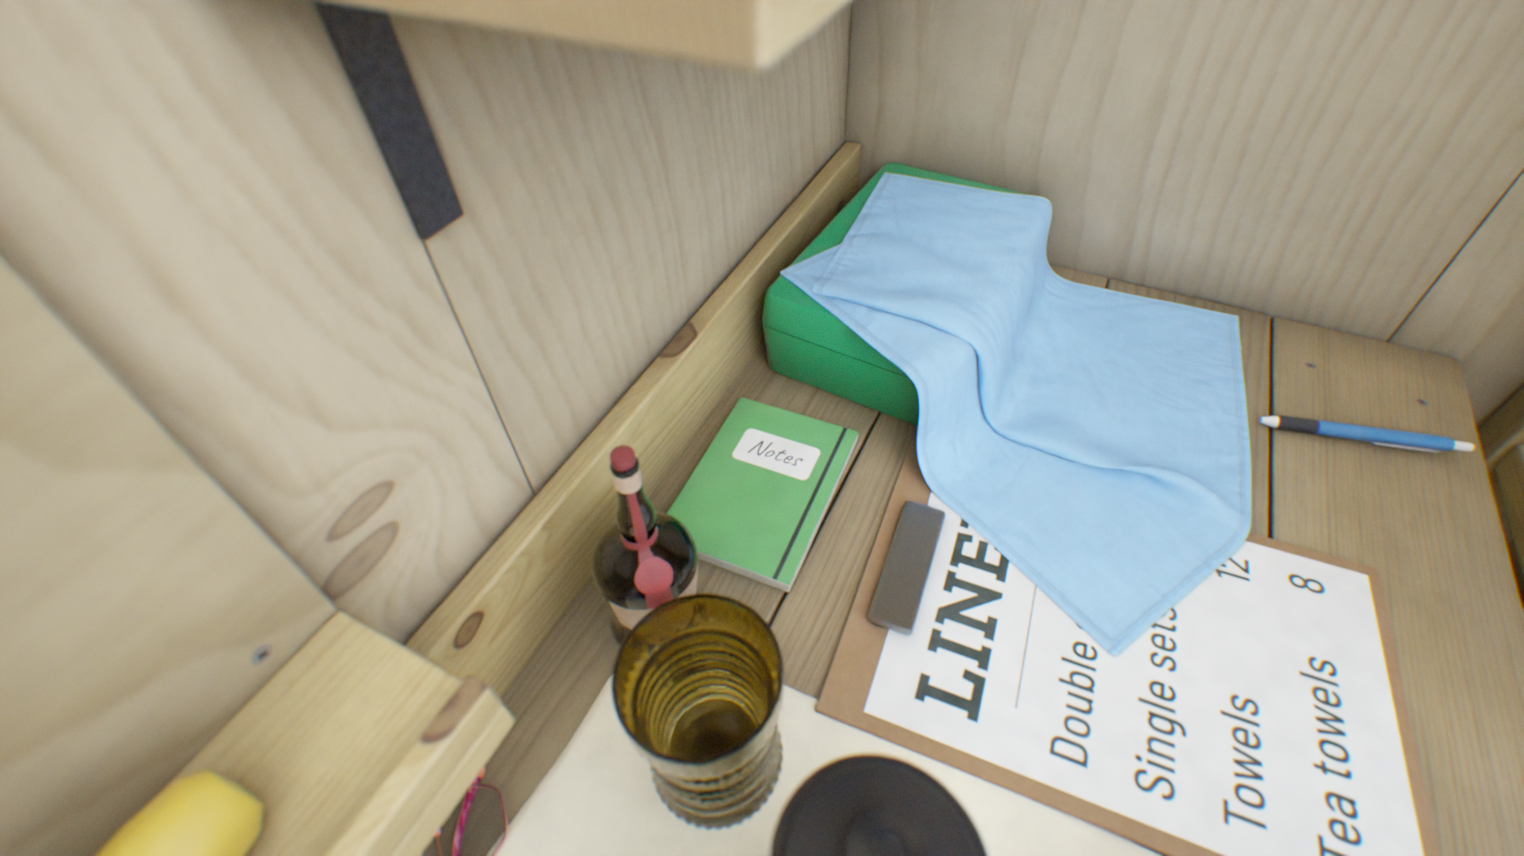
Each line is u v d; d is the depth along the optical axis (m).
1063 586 0.470
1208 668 0.430
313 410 0.284
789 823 0.228
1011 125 0.662
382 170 0.280
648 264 0.477
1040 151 0.666
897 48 0.663
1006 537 0.498
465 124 0.309
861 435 0.576
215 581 0.254
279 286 0.257
